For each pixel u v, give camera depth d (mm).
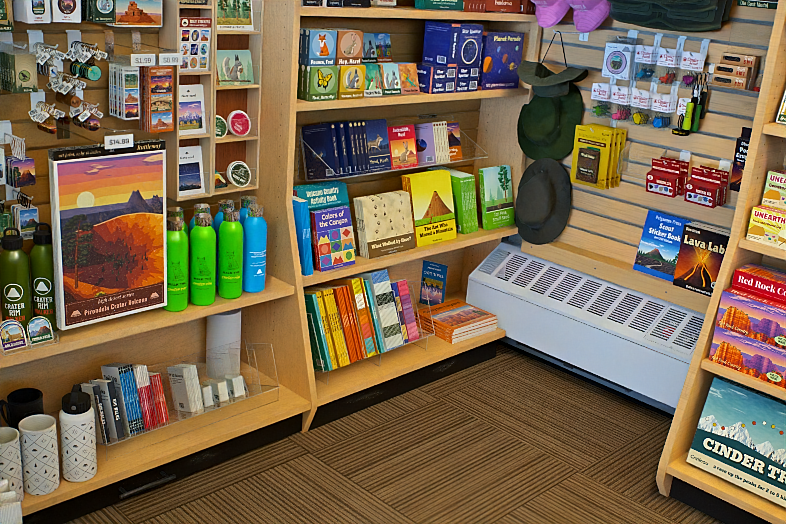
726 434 2497
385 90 2878
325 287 2912
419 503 2510
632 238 3247
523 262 3647
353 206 3224
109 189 2202
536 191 3328
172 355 2835
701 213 3036
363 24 3008
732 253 2471
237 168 2727
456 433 2908
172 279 2417
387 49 3070
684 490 2604
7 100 2227
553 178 3380
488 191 3401
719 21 2722
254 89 2673
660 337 3095
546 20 3180
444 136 3215
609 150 3144
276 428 2736
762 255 2635
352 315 2922
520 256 3653
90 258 2219
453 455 2774
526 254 3542
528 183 3346
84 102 2314
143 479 2419
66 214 2139
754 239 2447
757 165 2412
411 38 3191
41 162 2338
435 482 2620
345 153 2880
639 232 3222
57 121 2335
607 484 2681
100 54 2264
